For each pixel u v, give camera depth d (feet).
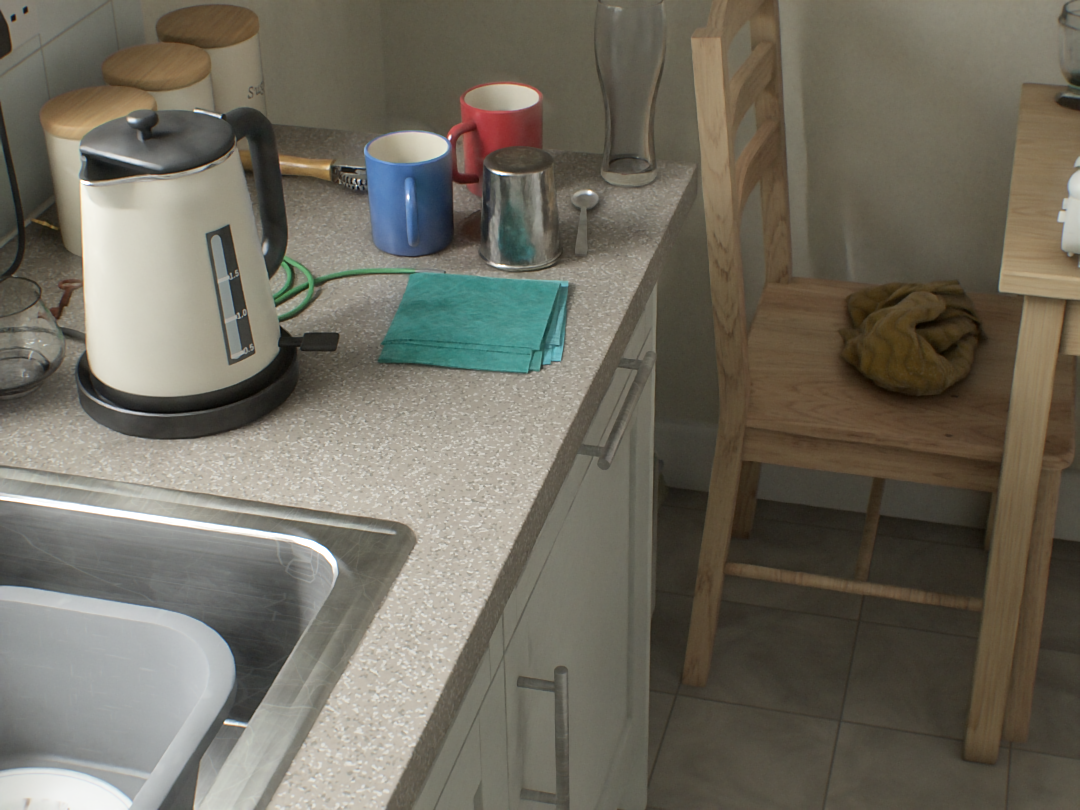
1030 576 7.544
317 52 8.138
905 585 8.977
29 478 4.508
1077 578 9.005
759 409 7.569
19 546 4.508
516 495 4.428
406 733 3.688
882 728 8.073
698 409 9.536
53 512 4.431
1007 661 7.554
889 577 9.036
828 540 9.317
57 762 4.429
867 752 7.940
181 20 6.139
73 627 4.290
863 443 7.445
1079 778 7.779
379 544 4.246
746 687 8.328
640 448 6.489
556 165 6.150
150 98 5.529
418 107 9.069
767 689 8.314
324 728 3.705
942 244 8.706
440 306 5.198
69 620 4.286
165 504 4.403
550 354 5.013
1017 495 7.142
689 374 9.442
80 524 4.425
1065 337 6.784
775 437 7.584
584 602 5.968
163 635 4.226
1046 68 8.147
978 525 9.385
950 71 8.269
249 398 4.703
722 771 7.850
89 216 4.520
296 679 3.828
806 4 8.286
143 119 4.460
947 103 8.348
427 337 5.047
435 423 4.723
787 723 8.111
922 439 7.358
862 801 7.679
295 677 3.834
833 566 9.123
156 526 4.366
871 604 8.849
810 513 9.529
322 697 3.775
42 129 5.852
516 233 5.409
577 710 6.076
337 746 3.657
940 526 9.409
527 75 8.827
